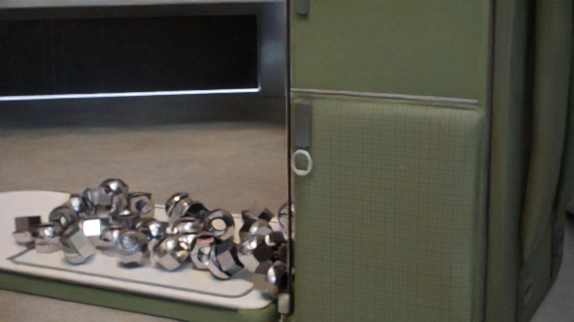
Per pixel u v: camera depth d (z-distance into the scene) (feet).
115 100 4.820
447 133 1.794
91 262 2.419
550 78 1.850
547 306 2.264
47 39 4.878
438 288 1.862
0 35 4.847
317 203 1.930
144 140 3.966
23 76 4.902
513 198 1.904
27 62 4.890
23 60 4.886
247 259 2.250
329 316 1.970
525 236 1.929
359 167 1.878
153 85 4.987
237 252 2.251
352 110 1.864
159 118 4.385
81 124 4.282
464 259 1.841
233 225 2.542
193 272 2.343
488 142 1.858
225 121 4.304
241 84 5.038
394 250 1.883
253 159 3.639
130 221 2.553
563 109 1.915
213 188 3.265
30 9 4.838
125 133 4.096
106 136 4.045
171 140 3.959
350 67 1.912
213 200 3.129
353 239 1.914
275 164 3.563
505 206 1.861
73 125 4.264
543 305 2.270
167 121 4.320
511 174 1.872
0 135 4.089
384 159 1.854
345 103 1.875
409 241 1.867
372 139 1.856
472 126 1.781
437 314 1.873
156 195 3.193
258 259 2.242
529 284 2.022
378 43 1.879
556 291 2.351
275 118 4.353
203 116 4.416
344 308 1.952
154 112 4.518
